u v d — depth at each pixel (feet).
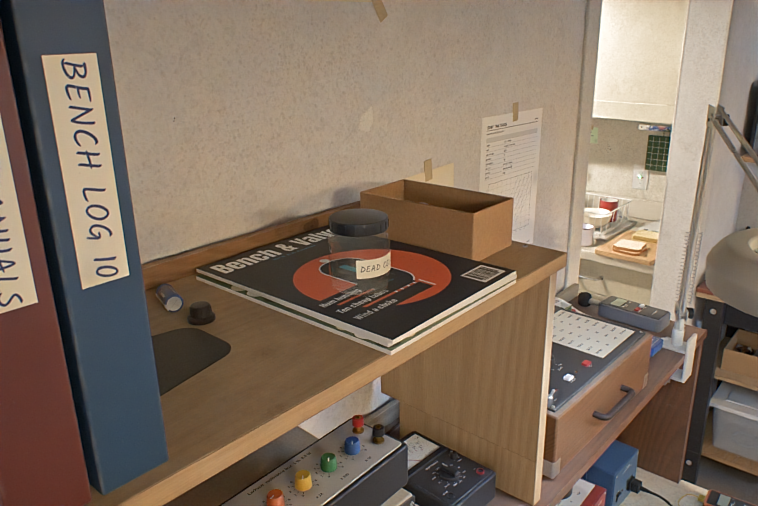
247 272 2.315
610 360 3.433
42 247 1.099
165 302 2.073
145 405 1.310
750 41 7.704
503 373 2.855
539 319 2.662
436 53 3.340
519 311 2.717
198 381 1.691
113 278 1.201
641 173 10.029
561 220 4.840
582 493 4.288
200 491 2.251
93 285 1.175
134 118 2.199
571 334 3.722
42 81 1.043
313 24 2.697
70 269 1.138
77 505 1.245
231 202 2.568
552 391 3.082
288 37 2.614
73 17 1.059
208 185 2.473
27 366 1.120
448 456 3.057
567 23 4.304
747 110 8.245
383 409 3.508
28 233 1.077
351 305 2.032
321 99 2.814
